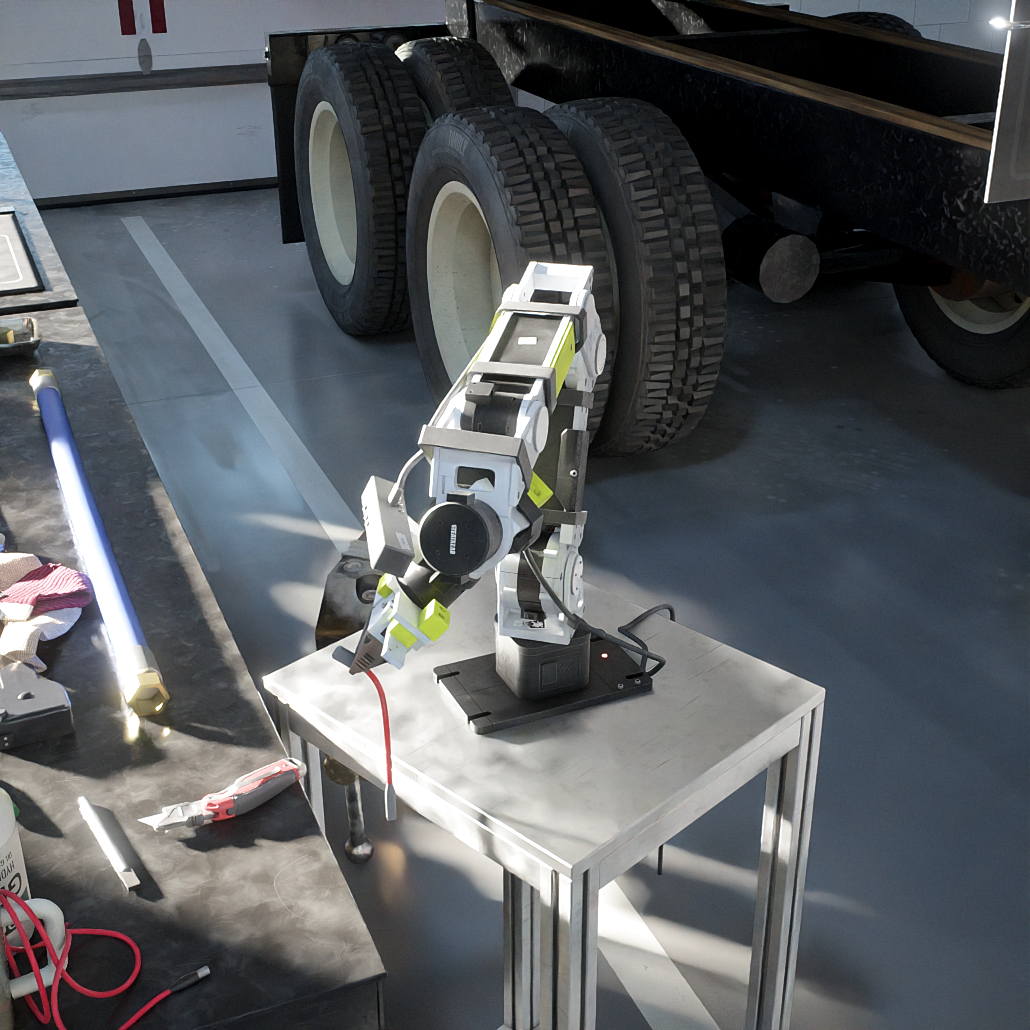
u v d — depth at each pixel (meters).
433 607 1.248
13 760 1.456
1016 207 3.037
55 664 1.621
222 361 5.192
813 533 3.930
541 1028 1.411
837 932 2.527
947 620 3.503
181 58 7.152
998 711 3.147
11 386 2.414
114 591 1.695
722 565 3.765
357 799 2.621
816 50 4.949
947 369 4.981
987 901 2.598
